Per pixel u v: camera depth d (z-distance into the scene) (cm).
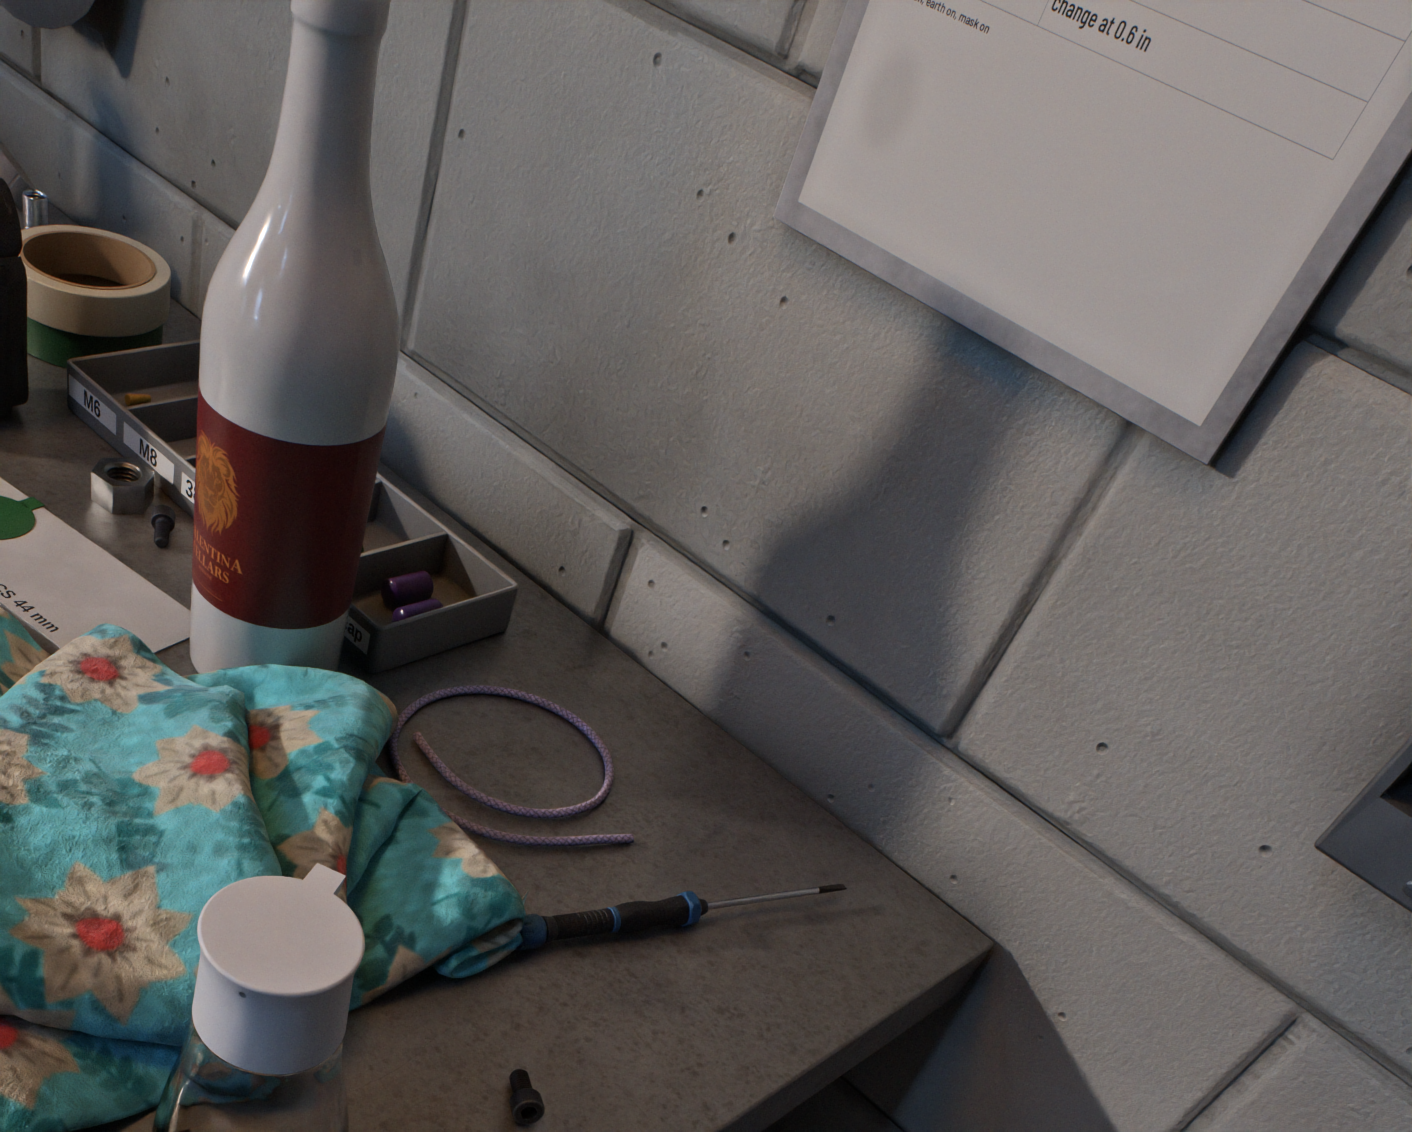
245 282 52.4
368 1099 52.2
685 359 65.9
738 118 59.0
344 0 46.2
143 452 76.4
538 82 65.5
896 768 66.6
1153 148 47.6
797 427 63.0
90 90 91.0
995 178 51.7
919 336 57.1
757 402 64.0
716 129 59.9
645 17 60.3
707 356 64.9
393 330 54.9
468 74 68.2
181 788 53.3
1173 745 56.4
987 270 53.3
